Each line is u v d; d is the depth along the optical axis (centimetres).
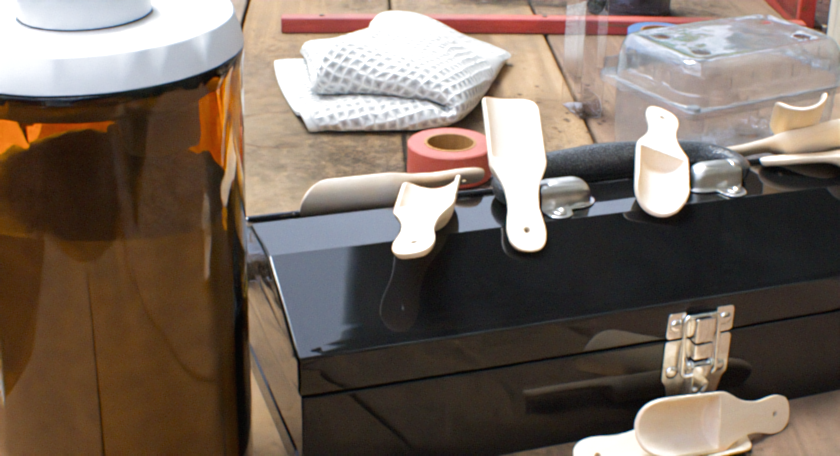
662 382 66.8
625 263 66.3
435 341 61.4
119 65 48.4
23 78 47.9
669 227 68.5
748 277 66.9
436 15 131.9
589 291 64.7
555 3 143.4
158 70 49.2
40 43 49.4
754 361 68.3
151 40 49.7
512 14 138.8
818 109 73.2
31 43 49.4
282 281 62.3
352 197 70.3
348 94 107.9
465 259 64.9
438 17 131.3
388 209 68.4
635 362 65.7
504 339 62.6
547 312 63.4
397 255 61.2
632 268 66.2
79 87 48.0
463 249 65.3
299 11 138.4
